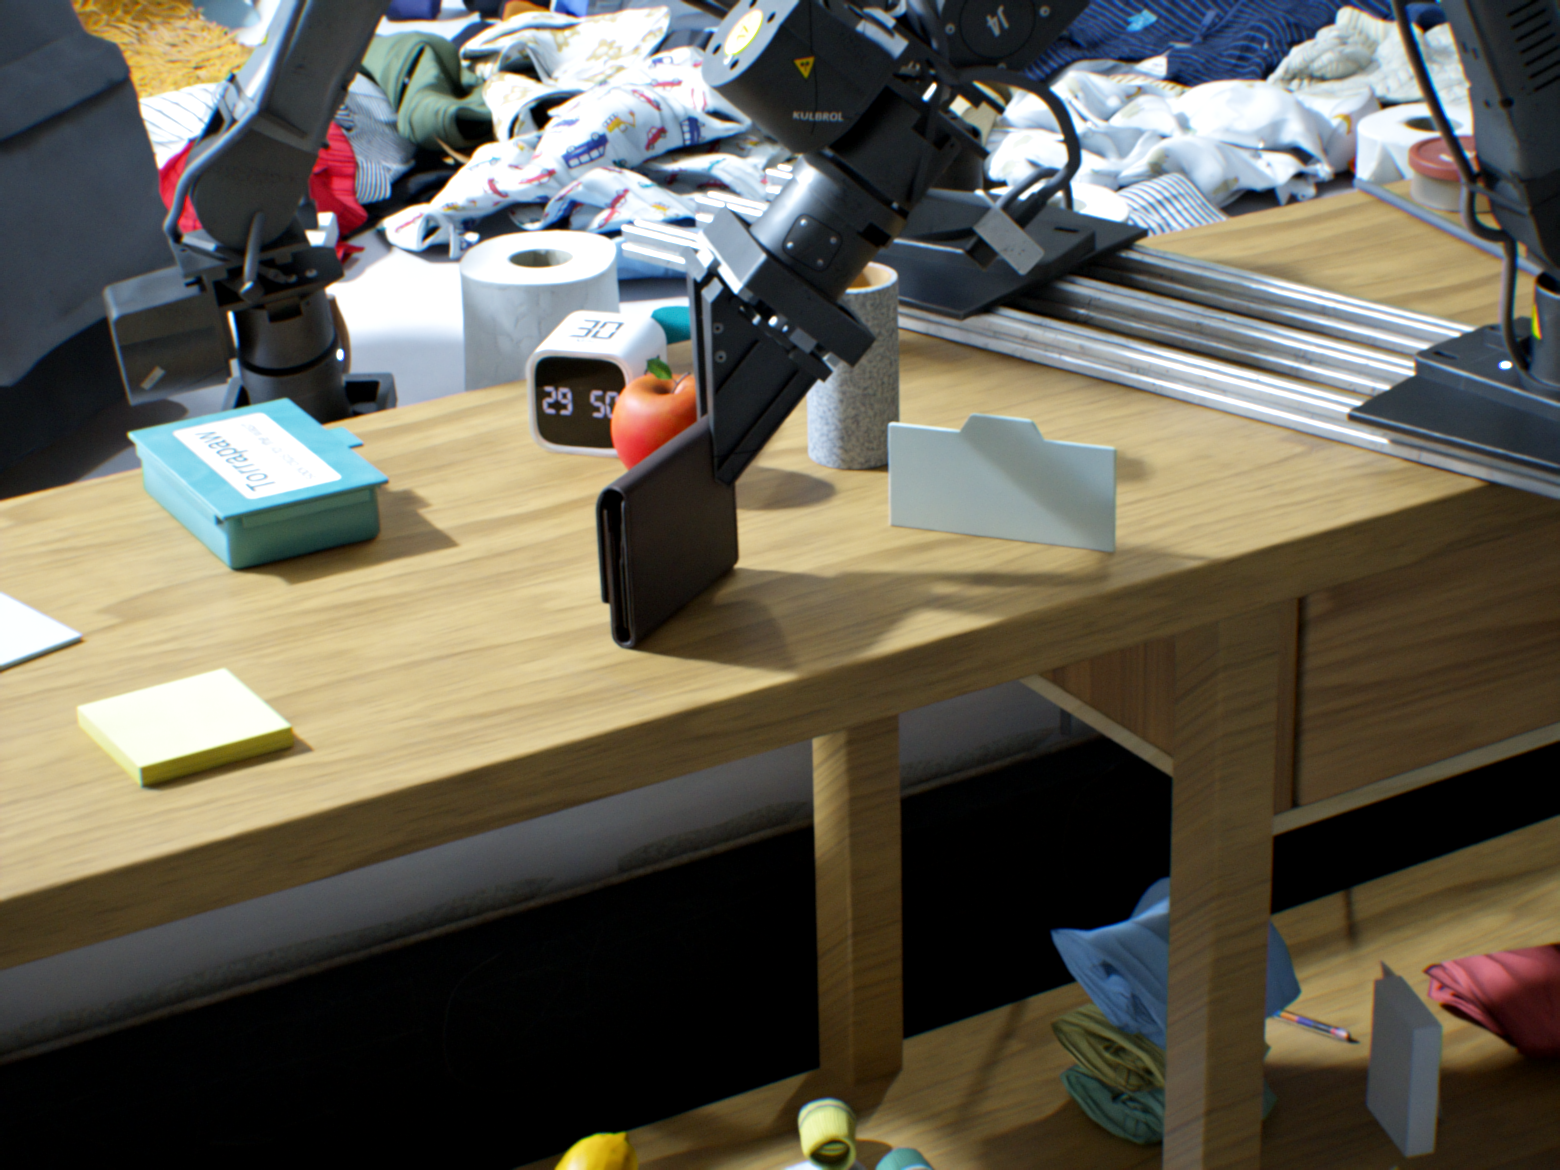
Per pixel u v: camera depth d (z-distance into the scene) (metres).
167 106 3.102
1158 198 2.872
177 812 1.723
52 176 2.435
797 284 1.852
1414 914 2.639
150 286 2.222
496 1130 2.424
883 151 1.863
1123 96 3.005
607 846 2.466
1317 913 2.644
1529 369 2.066
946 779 2.600
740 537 1.991
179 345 2.203
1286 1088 2.437
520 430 2.134
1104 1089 2.416
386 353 2.710
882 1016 2.448
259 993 2.338
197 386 2.226
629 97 2.889
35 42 2.485
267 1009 2.320
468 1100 2.405
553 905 2.433
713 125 2.906
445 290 2.827
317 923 2.373
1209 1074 2.090
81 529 2.023
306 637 1.891
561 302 2.548
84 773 1.760
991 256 1.914
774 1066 2.526
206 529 1.986
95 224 2.465
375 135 3.039
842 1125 2.349
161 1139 2.295
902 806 2.545
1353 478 2.043
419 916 2.412
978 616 1.894
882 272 2.061
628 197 2.867
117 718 1.789
